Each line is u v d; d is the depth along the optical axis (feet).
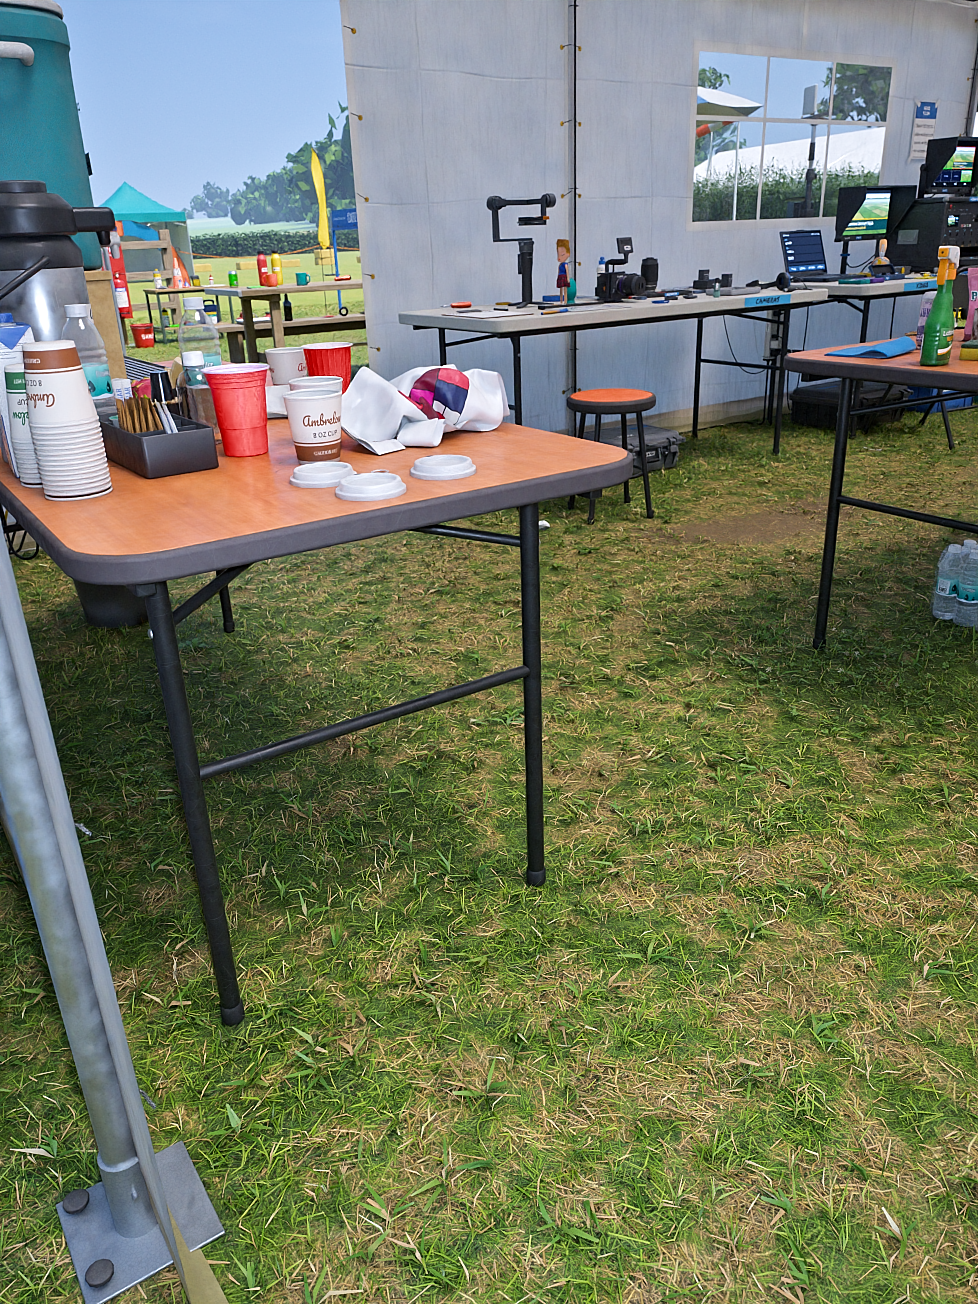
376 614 9.469
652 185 15.357
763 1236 3.497
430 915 5.227
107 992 2.846
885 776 6.356
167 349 35.381
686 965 4.797
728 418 17.917
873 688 7.558
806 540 11.148
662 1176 3.734
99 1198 3.720
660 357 16.564
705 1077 4.161
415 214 13.345
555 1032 4.428
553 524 12.161
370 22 12.207
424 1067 4.269
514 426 5.015
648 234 15.614
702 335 16.938
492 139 13.618
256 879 5.583
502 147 13.738
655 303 12.910
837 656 8.140
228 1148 3.924
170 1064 4.340
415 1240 3.533
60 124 5.443
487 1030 4.454
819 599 8.101
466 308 13.453
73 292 4.987
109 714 7.647
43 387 3.716
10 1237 3.604
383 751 6.924
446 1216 3.615
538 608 4.780
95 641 9.093
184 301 4.935
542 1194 3.683
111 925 5.251
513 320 11.496
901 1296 3.284
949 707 7.216
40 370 3.698
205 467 4.303
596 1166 3.785
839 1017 4.446
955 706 7.227
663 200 15.576
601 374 15.980
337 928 5.060
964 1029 4.352
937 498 12.602
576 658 8.307
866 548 10.792
